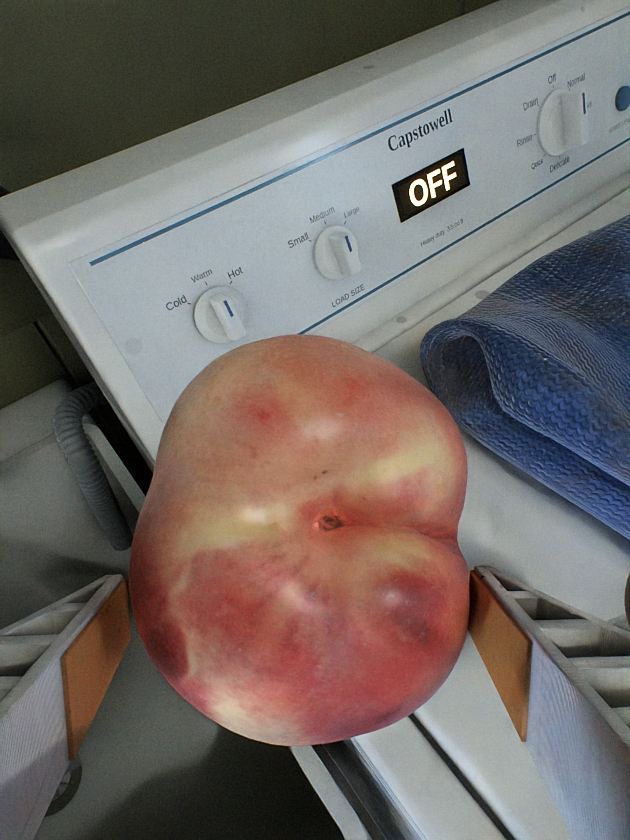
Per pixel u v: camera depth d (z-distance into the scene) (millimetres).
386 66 477
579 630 102
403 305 523
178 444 118
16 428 566
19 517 572
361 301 494
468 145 509
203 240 402
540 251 555
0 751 76
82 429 539
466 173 515
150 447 428
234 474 108
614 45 574
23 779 82
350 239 439
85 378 640
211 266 411
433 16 666
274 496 108
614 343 416
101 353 387
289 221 434
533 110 540
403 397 121
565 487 344
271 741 112
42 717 88
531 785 266
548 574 333
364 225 473
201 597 102
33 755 85
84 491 552
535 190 573
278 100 454
